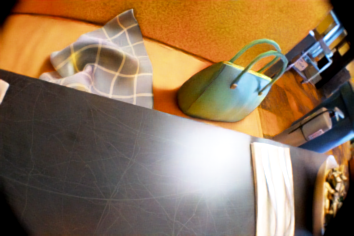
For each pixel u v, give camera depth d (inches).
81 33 21.81
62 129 5.16
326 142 48.33
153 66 24.63
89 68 17.77
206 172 6.81
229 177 7.16
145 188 5.56
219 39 25.50
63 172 4.58
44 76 15.48
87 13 21.22
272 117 64.16
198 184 6.43
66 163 4.76
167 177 6.07
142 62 22.80
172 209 5.57
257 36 23.70
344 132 40.09
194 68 28.10
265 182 7.72
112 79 19.92
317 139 51.78
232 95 20.17
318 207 7.32
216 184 6.74
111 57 18.44
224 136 8.07
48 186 4.11
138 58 22.87
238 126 26.65
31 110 4.80
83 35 20.75
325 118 38.43
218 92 19.43
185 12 21.74
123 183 5.33
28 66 16.09
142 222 4.94
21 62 15.67
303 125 46.64
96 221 4.33
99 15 21.86
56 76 16.54
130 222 4.78
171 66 26.07
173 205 5.66
